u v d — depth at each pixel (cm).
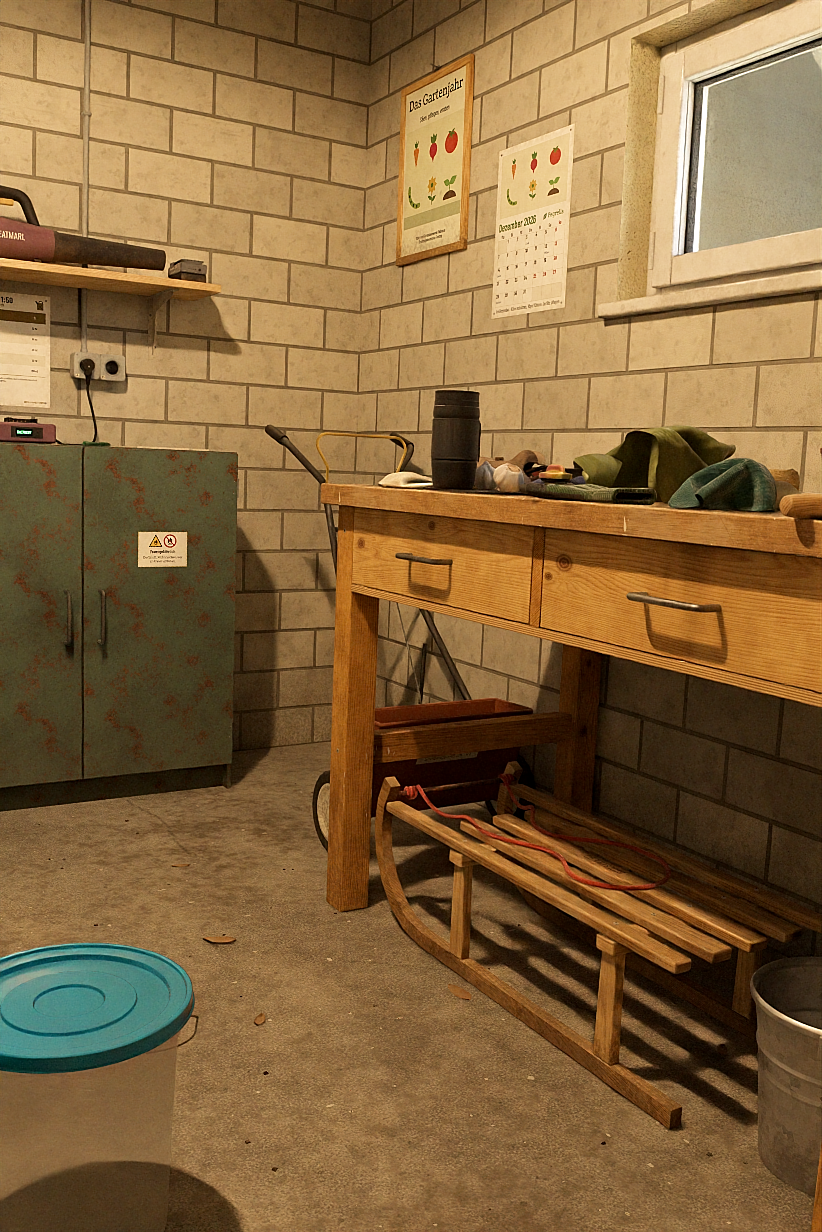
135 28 296.2
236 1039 170.9
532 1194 136.4
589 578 152.4
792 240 209.5
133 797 291.2
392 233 325.5
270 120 319.7
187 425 319.8
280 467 336.9
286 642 346.2
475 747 235.2
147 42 298.4
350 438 347.9
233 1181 136.4
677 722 232.2
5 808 274.9
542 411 267.6
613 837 203.4
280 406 334.0
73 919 212.5
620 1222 131.7
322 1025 176.4
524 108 269.0
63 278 282.7
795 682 122.7
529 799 225.2
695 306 223.2
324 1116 151.4
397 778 253.6
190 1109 151.5
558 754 253.1
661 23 228.0
